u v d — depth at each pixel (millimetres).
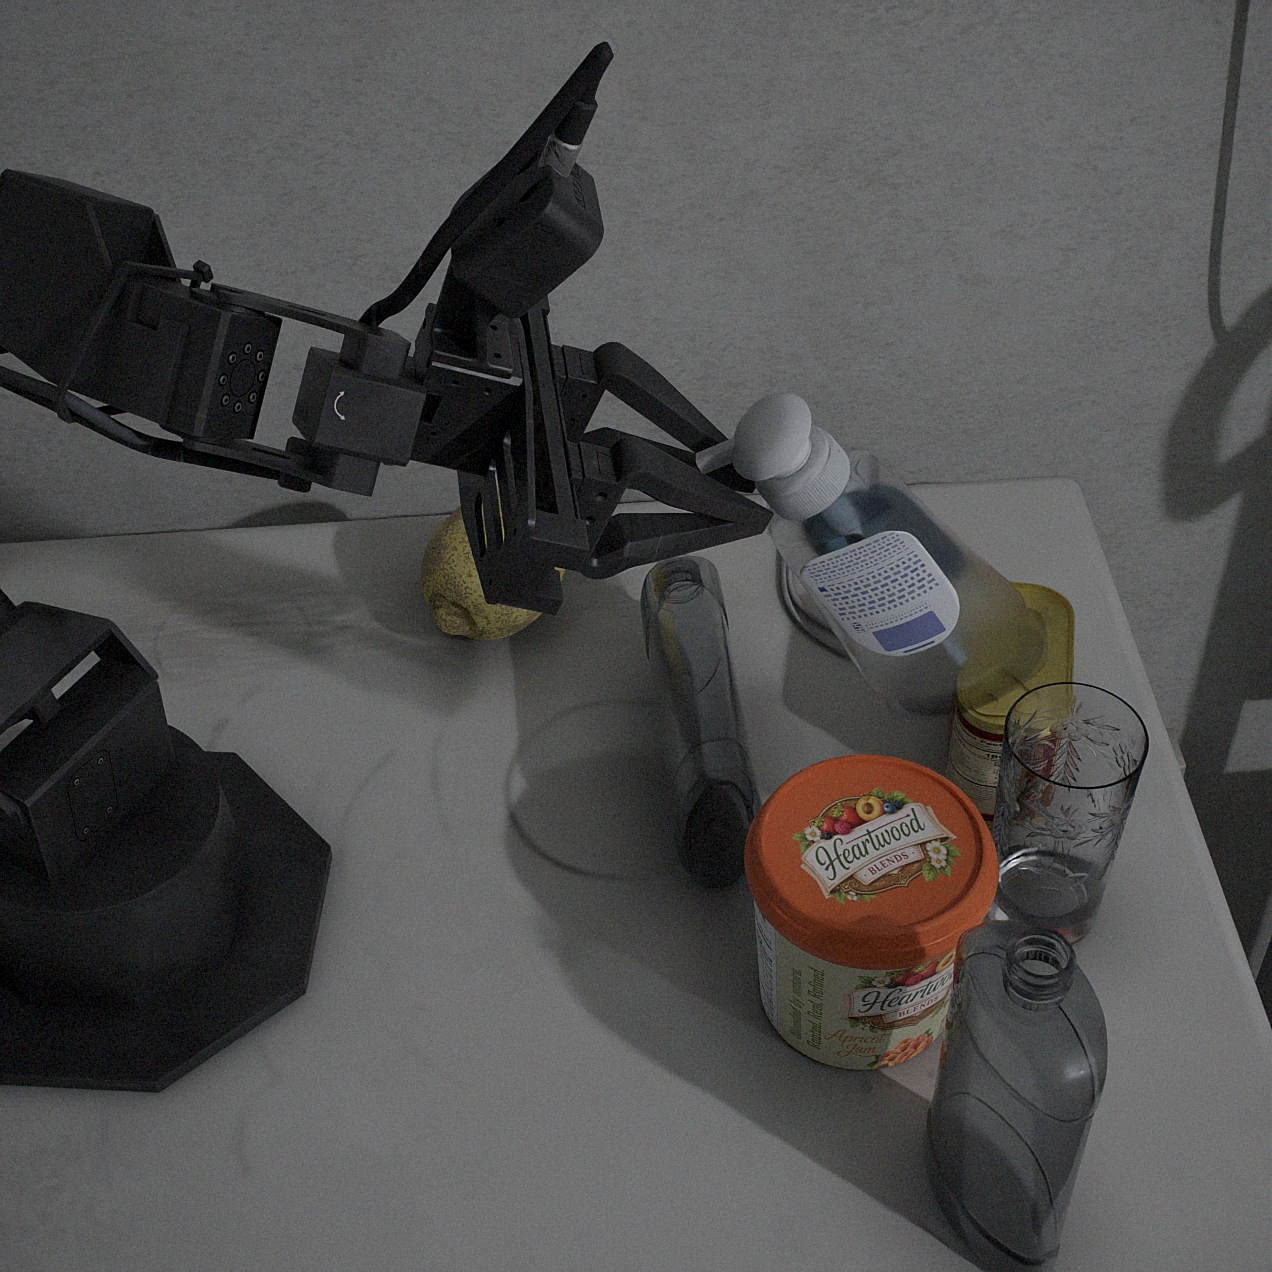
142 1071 1035
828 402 1402
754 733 1198
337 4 1173
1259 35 1240
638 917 1111
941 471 1453
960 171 1286
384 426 762
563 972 1088
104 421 773
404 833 1149
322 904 1113
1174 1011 1072
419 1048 1057
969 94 1250
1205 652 1604
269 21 1176
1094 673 1229
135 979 1043
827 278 1332
